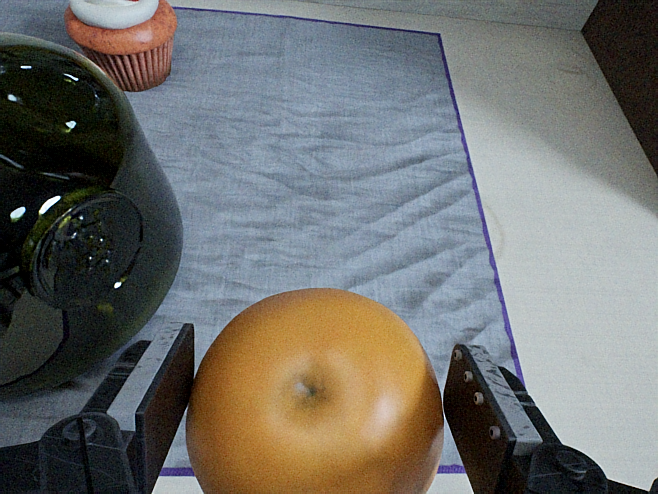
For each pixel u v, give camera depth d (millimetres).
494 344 278
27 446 82
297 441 101
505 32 471
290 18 439
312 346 110
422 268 302
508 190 351
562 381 272
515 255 318
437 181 346
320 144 353
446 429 248
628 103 413
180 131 344
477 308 291
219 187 319
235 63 394
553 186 358
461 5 464
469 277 303
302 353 109
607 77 442
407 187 339
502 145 377
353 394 105
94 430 78
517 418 95
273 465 100
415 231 318
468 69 429
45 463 73
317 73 399
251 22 429
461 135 377
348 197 328
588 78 443
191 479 223
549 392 267
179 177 320
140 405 88
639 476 247
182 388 115
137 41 320
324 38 428
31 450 81
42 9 404
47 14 401
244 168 331
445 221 326
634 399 271
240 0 448
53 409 231
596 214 348
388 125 373
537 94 420
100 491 69
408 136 369
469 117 392
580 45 473
